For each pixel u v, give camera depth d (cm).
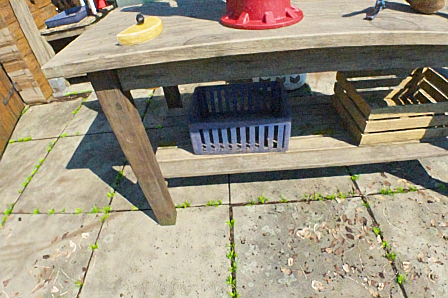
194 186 125.2
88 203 124.0
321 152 100.2
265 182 122.3
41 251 105.4
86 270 97.5
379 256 89.4
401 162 121.9
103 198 125.6
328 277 86.7
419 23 53.0
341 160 95.8
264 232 103.0
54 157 154.8
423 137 97.4
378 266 86.7
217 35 55.6
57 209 122.9
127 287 91.4
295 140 107.2
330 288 83.8
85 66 55.5
